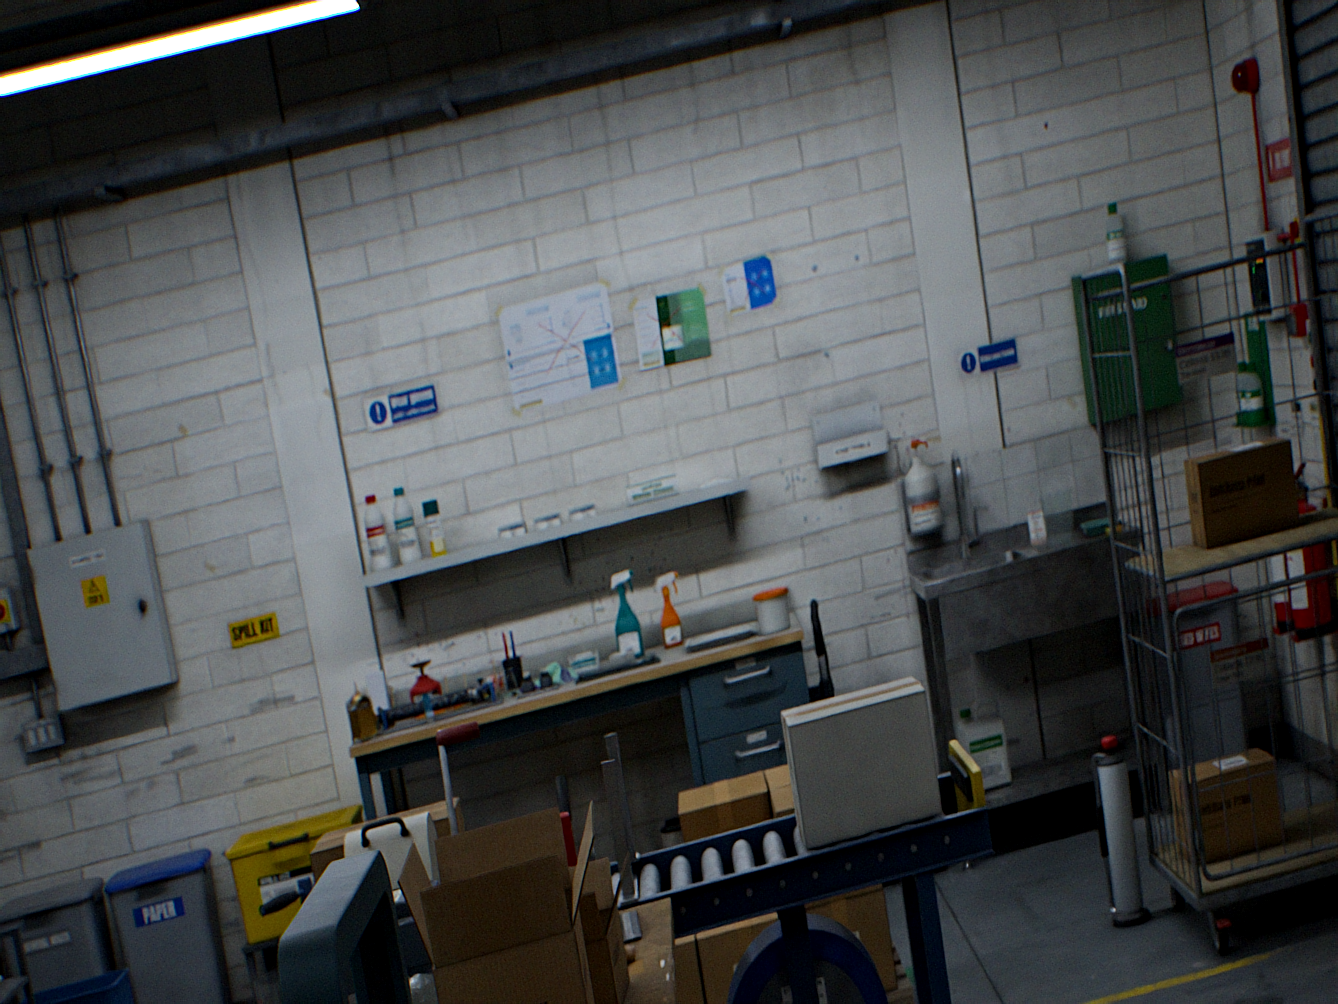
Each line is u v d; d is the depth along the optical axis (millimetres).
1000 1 9128
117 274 8937
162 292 8968
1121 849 7791
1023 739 9612
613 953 4049
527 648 9336
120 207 8900
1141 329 9235
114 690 9050
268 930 9011
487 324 9118
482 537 9246
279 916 9006
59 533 9012
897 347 9302
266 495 9131
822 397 9302
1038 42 9169
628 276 9144
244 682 9239
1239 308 9402
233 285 8990
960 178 9217
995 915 8396
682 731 9458
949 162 9202
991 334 9340
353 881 2718
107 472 8991
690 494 9063
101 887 9189
